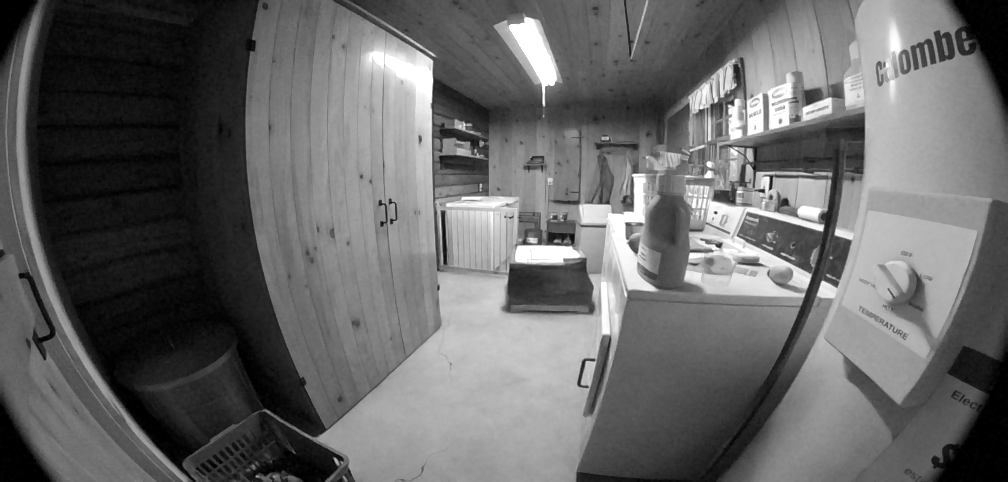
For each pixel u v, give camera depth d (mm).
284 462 689
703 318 551
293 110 797
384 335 1361
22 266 150
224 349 743
